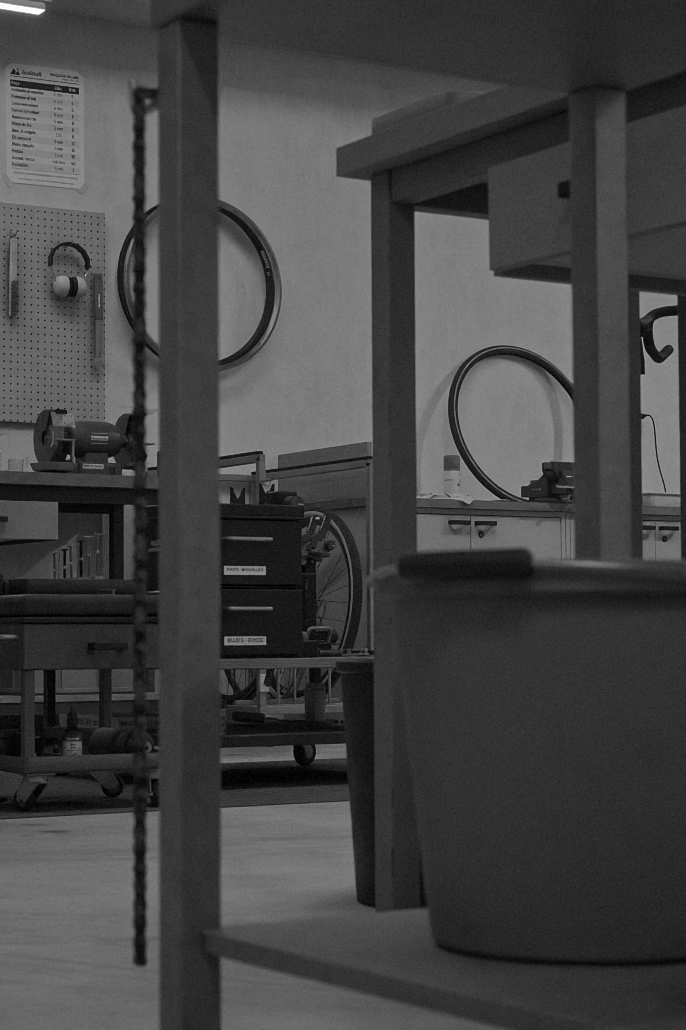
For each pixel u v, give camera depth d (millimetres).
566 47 1565
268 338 7945
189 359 1474
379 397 2616
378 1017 2007
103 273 7689
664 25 1510
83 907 2843
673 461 9068
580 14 1483
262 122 8093
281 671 7357
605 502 1658
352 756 2856
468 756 1313
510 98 2351
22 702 4348
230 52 8035
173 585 1469
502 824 1300
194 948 1454
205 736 1467
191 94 1485
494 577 1273
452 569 1286
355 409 8249
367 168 2609
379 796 2595
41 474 6878
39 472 6874
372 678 2811
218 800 1469
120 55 7794
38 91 7615
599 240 1667
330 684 7259
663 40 1549
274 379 8067
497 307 8625
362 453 7557
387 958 1326
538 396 8711
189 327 1475
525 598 1283
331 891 3006
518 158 2357
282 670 8024
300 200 8164
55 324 7581
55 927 2647
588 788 1280
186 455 1469
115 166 7761
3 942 2519
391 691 2580
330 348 8203
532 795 1289
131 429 7298
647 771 1280
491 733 1300
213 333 1485
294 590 5044
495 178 2392
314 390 8156
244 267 8022
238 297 8002
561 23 1504
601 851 1281
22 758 4336
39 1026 1971
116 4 7574
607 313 1668
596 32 1527
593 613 1274
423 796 1361
